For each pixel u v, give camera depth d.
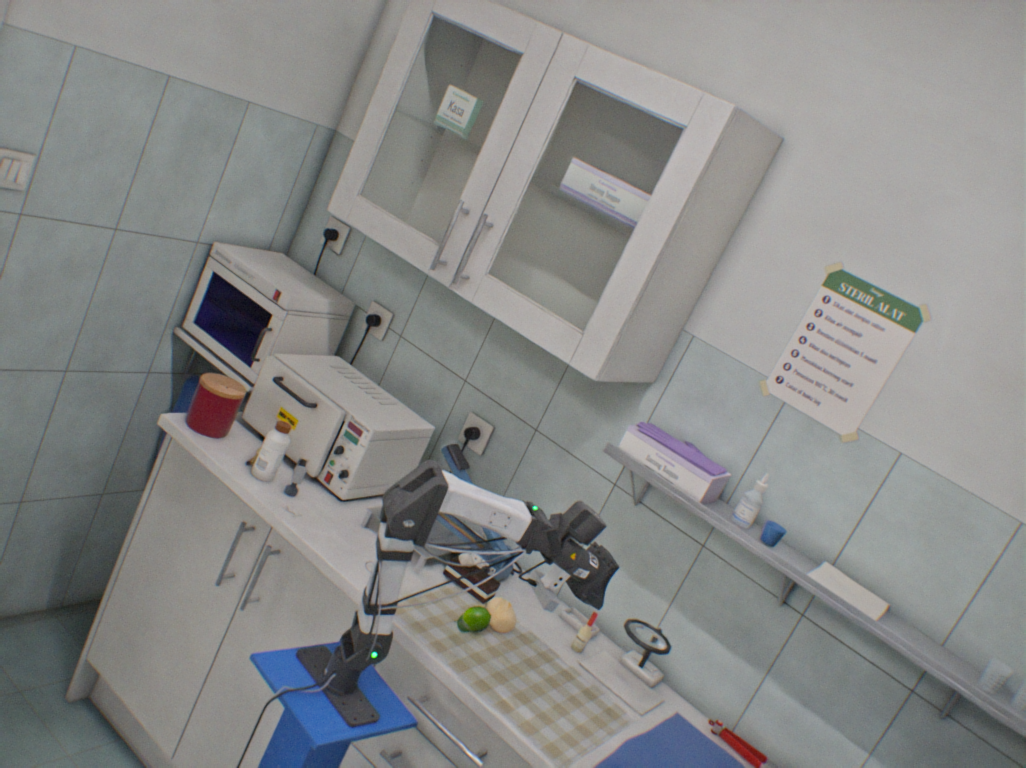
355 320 2.774
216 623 2.315
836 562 2.049
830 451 2.058
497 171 2.159
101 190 2.358
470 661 1.968
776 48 2.134
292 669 1.811
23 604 2.836
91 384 2.627
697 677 2.209
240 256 2.635
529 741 1.814
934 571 1.947
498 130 2.159
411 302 2.666
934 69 1.959
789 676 2.098
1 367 2.394
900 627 1.926
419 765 1.987
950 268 1.939
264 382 2.453
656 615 2.264
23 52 2.051
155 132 2.389
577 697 2.023
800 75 2.105
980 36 1.912
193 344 2.692
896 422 1.989
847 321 2.042
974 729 1.900
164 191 2.493
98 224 2.399
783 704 2.104
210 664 2.324
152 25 2.243
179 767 2.378
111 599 2.528
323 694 1.785
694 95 1.913
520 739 1.812
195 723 2.349
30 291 2.351
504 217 2.147
